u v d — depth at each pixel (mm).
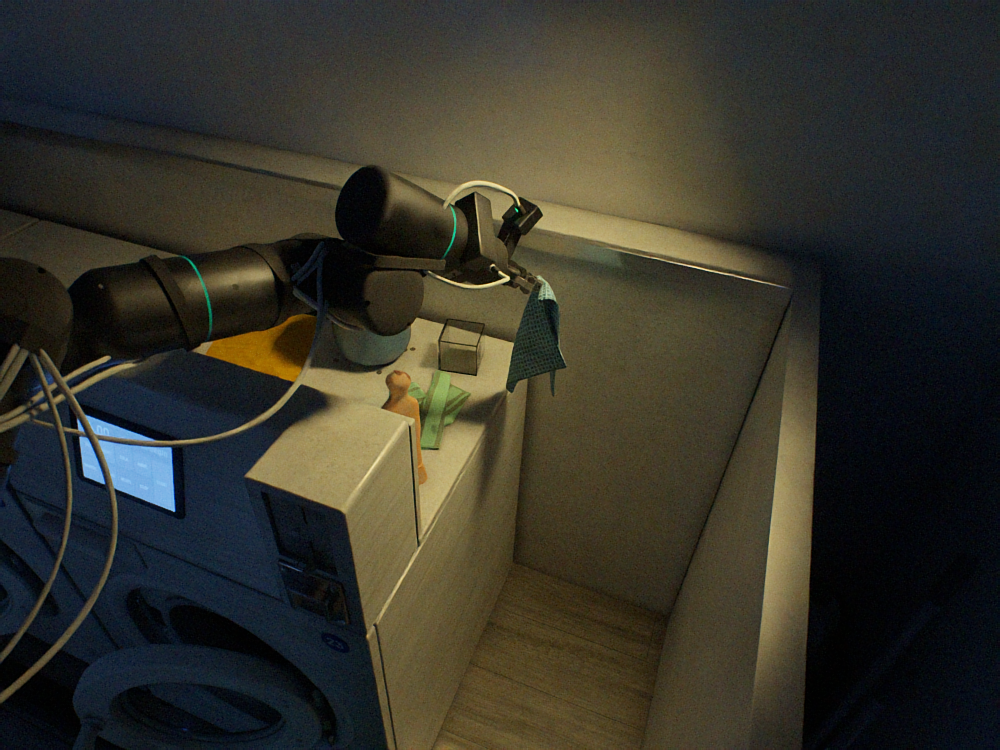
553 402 1537
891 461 1453
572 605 1887
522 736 1617
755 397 1299
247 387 937
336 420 877
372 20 1286
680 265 1211
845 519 1597
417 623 1168
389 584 980
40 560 1303
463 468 1184
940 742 1102
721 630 929
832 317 1307
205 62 1482
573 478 1667
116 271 708
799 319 1092
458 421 1257
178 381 942
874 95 1058
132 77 1582
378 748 1229
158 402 934
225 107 1536
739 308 1226
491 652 1775
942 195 1107
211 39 1441
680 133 1204
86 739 1156
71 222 1789
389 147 1442
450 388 1324
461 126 1352
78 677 1685
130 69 1570
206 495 962
